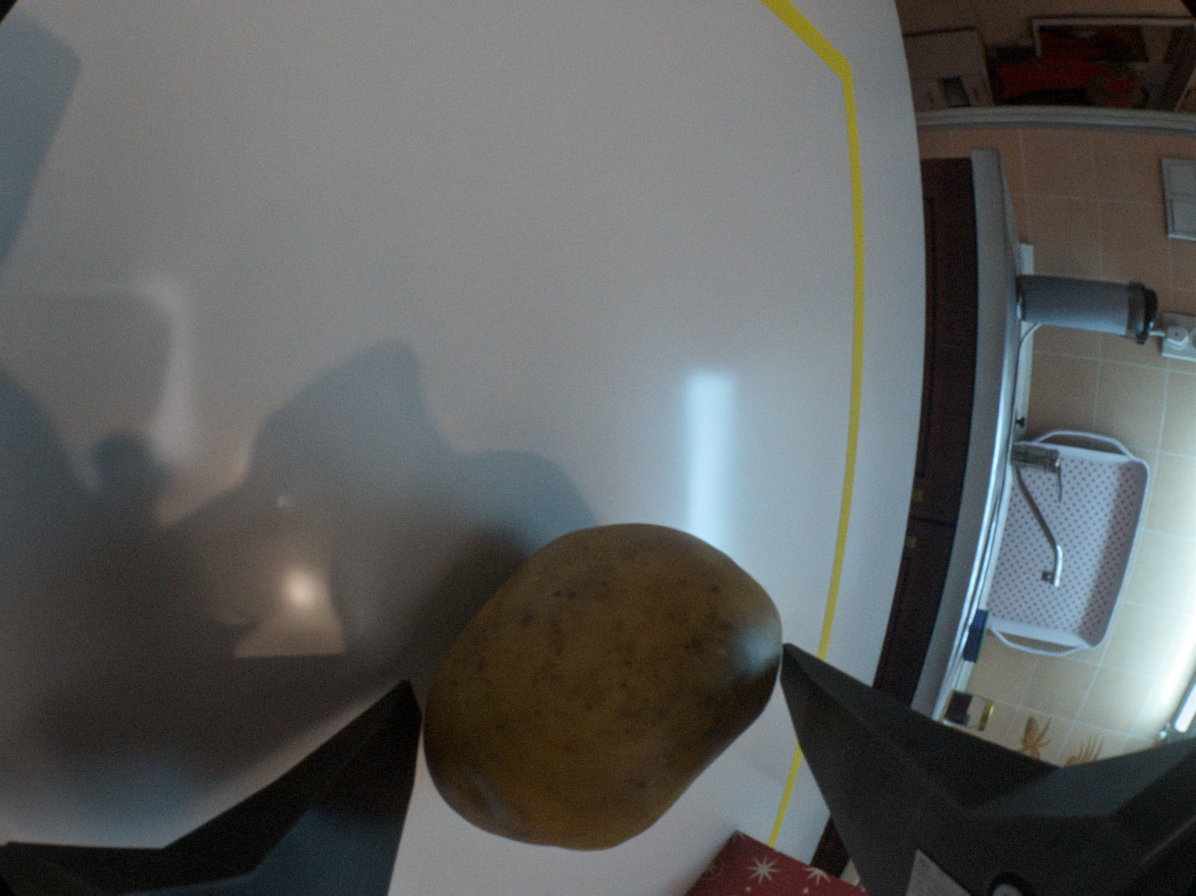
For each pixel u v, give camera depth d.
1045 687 0.822
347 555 0.095
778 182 0.189
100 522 0.061
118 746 0.062
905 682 0.558
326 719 0.094
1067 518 0.773
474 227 0.104
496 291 0.111
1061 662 0.796
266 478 0.082
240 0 0.058
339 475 0.093
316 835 0.057
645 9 0.126
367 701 0.101
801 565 0.255
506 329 0.114
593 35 0.115
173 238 0.064
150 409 0.066
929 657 0.509
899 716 0.067
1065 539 0.778
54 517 0.055
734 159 0.166
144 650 0.067
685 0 0.137
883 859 0.060
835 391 0.253
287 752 0.088
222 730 0.078
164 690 0.070
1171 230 0.524
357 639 0.099
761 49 0.172
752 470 0.201
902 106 0.327
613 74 0.122
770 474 0.212
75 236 0.051
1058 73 1.541
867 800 0.066
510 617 0.086
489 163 0.103
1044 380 0.790
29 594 0.051
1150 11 0.890
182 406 0.070
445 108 0.093
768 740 0.277
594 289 0.130
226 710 0.079
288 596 0.087
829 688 0.080
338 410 0.091
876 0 0.286
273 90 0.069
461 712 0.079
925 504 0.523
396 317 0.096
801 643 0.279
